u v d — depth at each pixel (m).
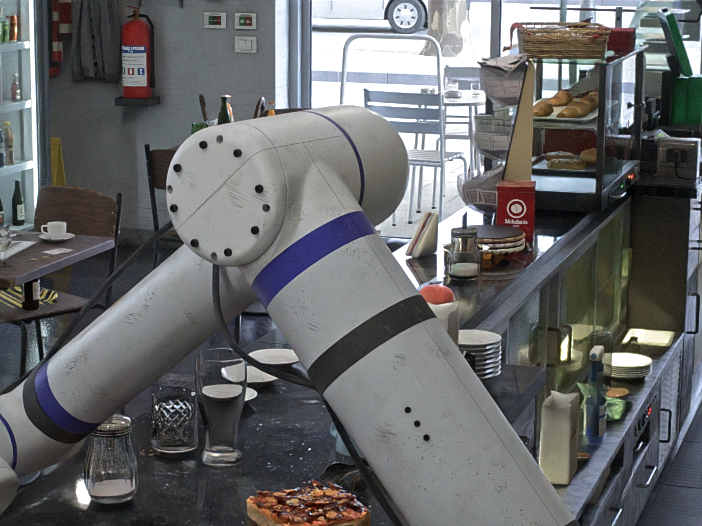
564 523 1.604
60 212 6.398
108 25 9.352
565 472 4.301
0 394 2.157
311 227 1.646
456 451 1.598
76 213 6.344
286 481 2.817
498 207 4.805
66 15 9.388
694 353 6.188
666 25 6.535
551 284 4.724
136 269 9.004
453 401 1.614
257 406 3.234
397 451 1.613
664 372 5.456
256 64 9.228
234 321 7.908
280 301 1.657
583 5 22.861
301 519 2.542
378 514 2.668
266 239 1.640
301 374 3.455
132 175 9.567
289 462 2.913
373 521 2.638
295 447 2.993
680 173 5.969
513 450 1.619
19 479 5.662
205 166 1.658
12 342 7.502
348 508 2.584
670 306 5.854
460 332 3.458
